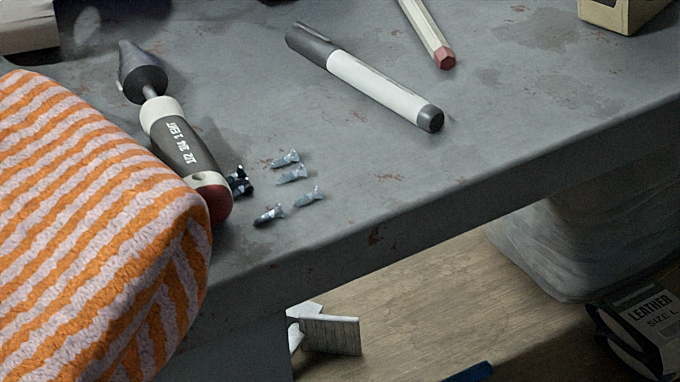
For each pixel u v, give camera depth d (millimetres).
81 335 738
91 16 1050
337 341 1728
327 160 905
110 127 844
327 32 1018
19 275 770
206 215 790
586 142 918
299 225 857
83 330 739
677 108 947
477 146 908
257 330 899
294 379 1717
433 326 1774
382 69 979
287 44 997
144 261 762
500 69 972
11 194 808
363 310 1802
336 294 1827
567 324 1765
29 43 987
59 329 737
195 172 851
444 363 1725
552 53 984
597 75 961
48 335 735
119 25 1039
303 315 1715
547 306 1791
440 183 881
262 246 844
